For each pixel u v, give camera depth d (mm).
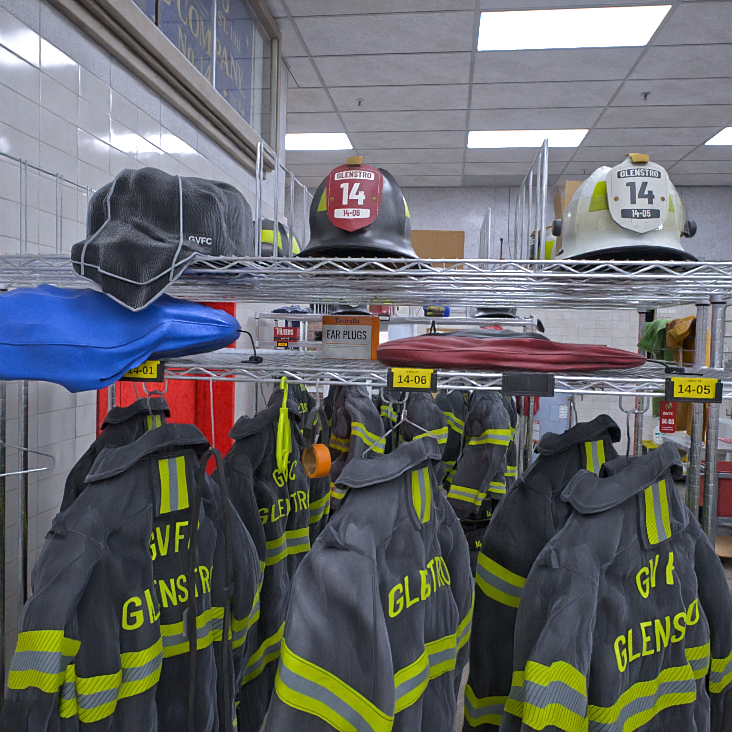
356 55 4875
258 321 4350
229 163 3892
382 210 1237
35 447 2133
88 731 1167
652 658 1165
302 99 5833
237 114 3625
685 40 4505
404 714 1161
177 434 1292
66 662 1134
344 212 1213
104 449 1254
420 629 1213
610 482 1150
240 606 1462
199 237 1179
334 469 4229
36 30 2074
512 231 8998
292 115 6263
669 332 1711
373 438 4228
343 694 1060
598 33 4448
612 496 1136
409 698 1165
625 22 4285
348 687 1060
